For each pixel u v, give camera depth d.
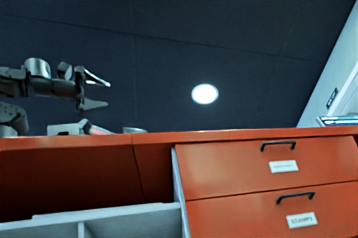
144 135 0.873
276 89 3.078
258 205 0.884
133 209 0.802
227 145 0.950
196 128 3.258
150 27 2.181
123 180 0.988
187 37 2.325
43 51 2.122
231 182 0.893
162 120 3.016
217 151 0.929
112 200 1.075
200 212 0.822
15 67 2.165
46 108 2.529
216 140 0.941
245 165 0.935
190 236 0.803
